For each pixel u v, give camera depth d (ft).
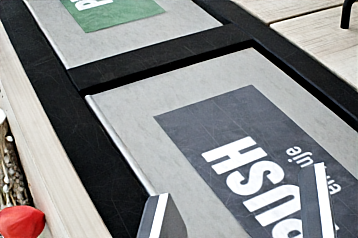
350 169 1.319
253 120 1.491
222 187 1.286
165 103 1.571
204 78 1.671
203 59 1.770
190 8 2.072
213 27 1.940
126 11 2.066
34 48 1.827
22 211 1.526
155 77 1.684
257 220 1.196
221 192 1.273
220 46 1.791
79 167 1.331
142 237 0.549
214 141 1.424
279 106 1.543
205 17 2.006
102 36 1.914
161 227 0.556
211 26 1.946
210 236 1.167
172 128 1.474
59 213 1.139
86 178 1.298
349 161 1.343
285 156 1.367
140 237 0.550
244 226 1.184
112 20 2.009
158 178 1.321
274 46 1.780
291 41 1.818
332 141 1.410
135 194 1.251
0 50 1.728
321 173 0.544
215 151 1.392
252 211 1.219
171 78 1.676
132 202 1.230
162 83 1.656
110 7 2.103
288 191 1.266
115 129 1.481
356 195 1.242
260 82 1.645
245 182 1.297
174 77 1.681
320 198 0.511
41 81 1.654
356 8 2.016
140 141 1.437
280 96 1.583
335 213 1.200
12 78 1.583
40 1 2.195
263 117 1.501
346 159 1.350
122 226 1.171
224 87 1.628
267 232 1.166
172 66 1.725
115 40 1.885
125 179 1.292
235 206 1.234
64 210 1.145
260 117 1.501
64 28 1.980
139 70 1.686
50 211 1.304
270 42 1.802
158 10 2.062
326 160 1.348
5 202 1.846
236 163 1.353
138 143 1.430
